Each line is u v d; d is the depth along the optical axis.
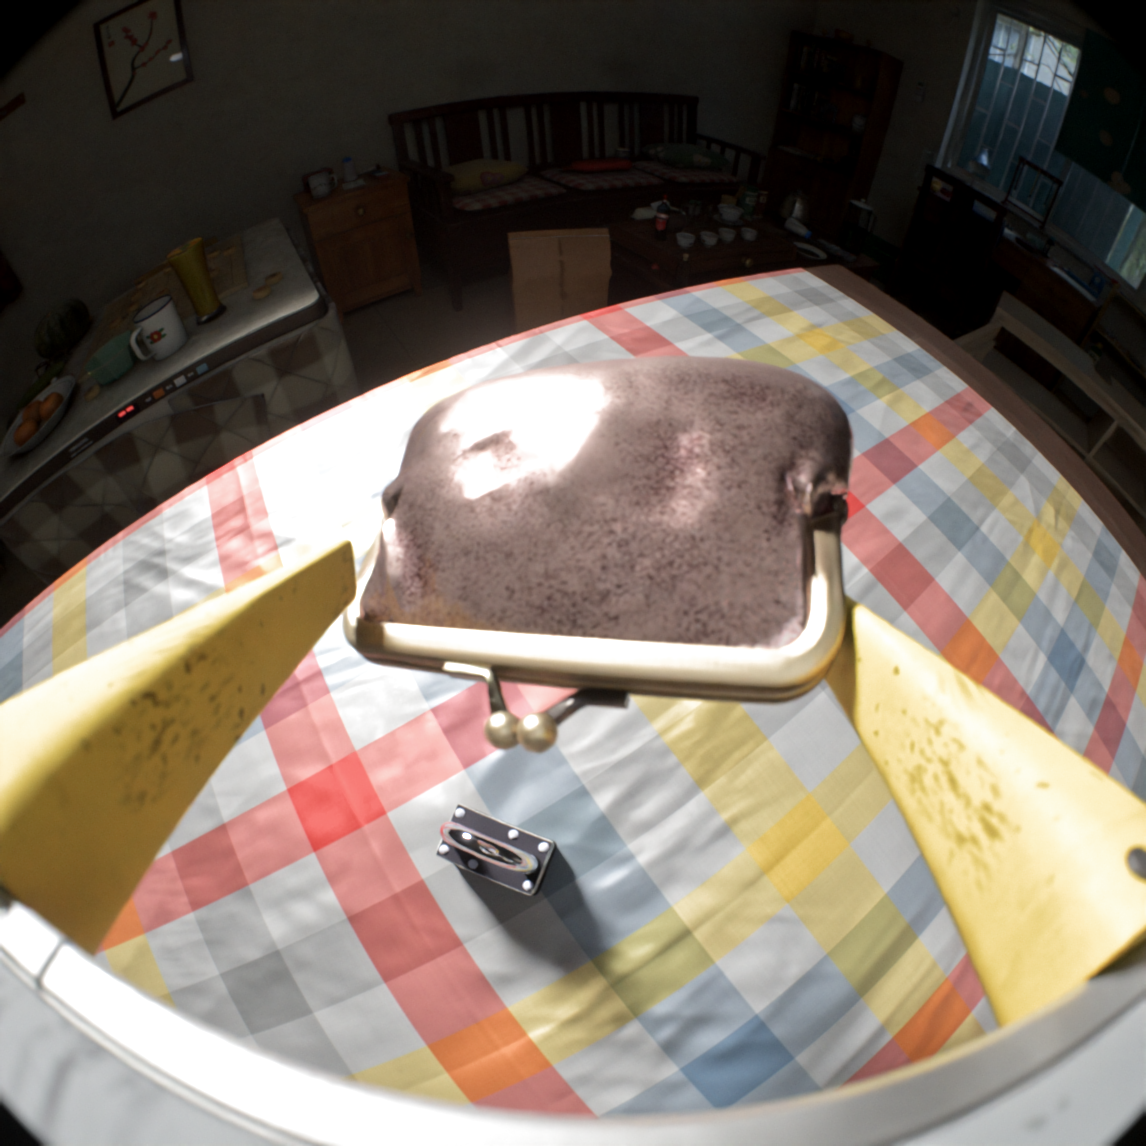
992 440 0.418
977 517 0.358
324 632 0.090
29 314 1.075
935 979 0.185
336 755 0.254
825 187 2.368
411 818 0.240
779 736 0.266
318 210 1.443
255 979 0.183
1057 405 1.200
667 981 0.200
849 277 0.593
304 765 0.250
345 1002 0.185
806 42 1.748
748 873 0.228
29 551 0.595
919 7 1.036
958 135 1.605
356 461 0.365
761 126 2.339
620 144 2.060
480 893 0.222
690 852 0.235
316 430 0.384
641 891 0.225
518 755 0.260
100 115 0.695
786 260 1.441
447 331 1.871
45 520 0.595
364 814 0.239
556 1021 0.189
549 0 1.257
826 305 0.529
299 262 0.818
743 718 0.272
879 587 0.318
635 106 1.962
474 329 1.875
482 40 1.349
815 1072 0.165
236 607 0.063
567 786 0.252
